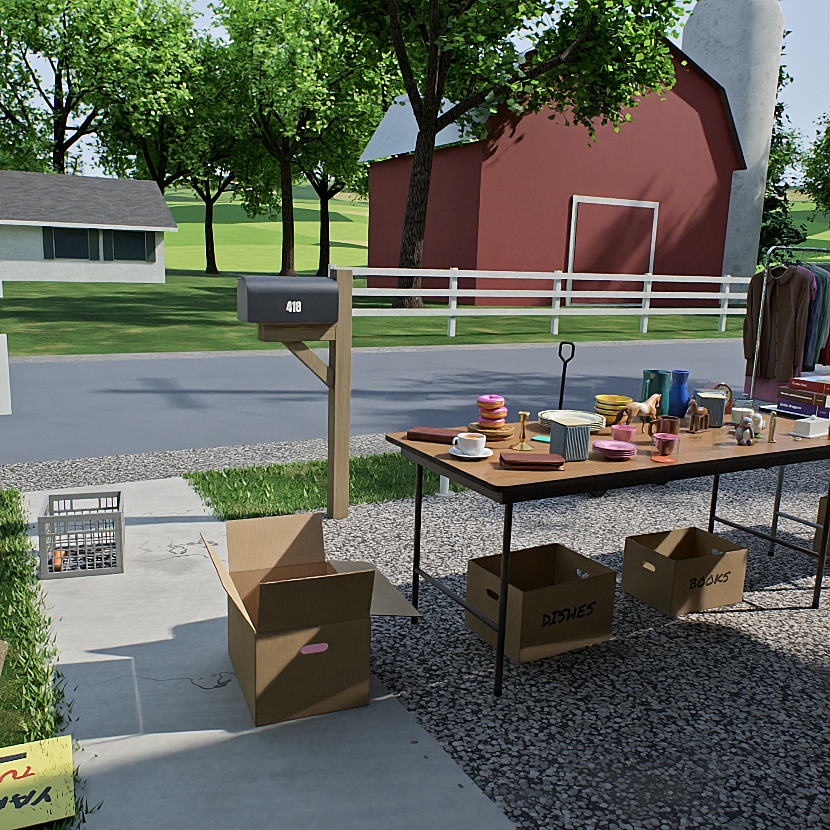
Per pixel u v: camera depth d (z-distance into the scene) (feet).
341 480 13.894
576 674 8.955
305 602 7.614
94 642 9.333
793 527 14.362
